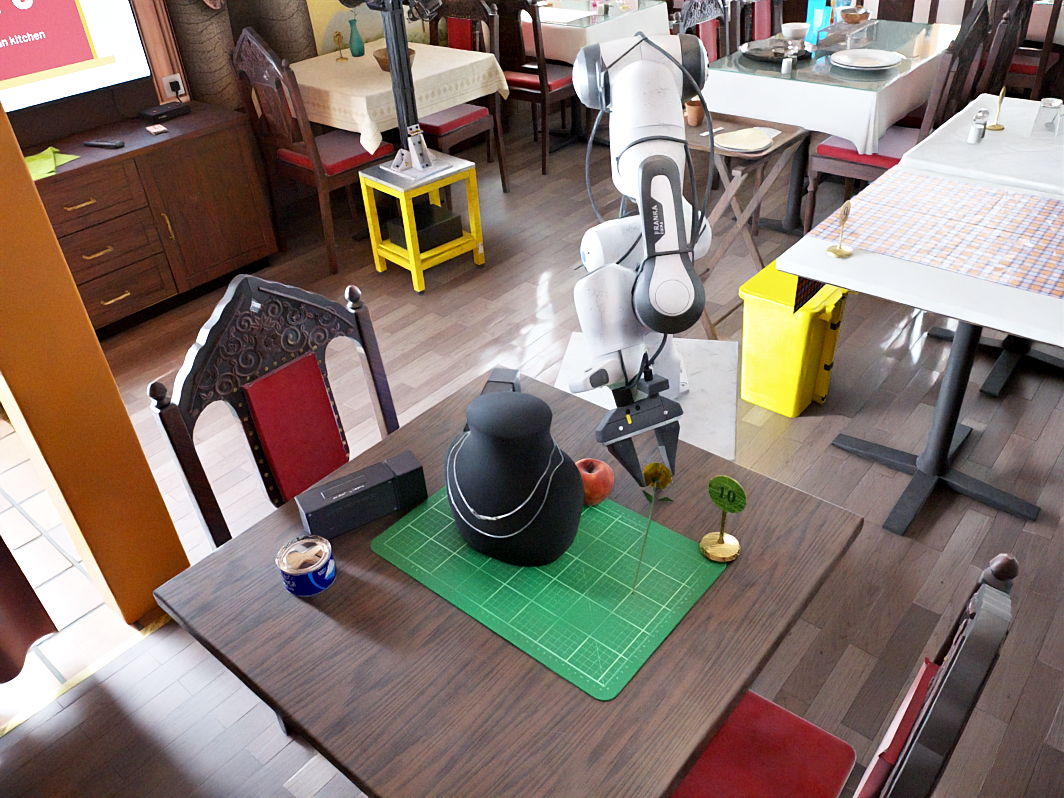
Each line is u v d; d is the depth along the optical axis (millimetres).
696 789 1210
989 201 2187
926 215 2135
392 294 3556
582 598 1152
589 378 1261
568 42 4340
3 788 1773
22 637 1989
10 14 2994
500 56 4451
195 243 3461
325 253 3938
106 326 3355
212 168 3409
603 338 1277
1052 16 4016
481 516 1166
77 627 2133
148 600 2144
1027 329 1679
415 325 3326
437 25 4216
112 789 1761
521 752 970
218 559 1255
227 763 1797
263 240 3713
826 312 2460
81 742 1856
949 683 741
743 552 1210
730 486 1153
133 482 2000
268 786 1748
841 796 1234
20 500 2564
